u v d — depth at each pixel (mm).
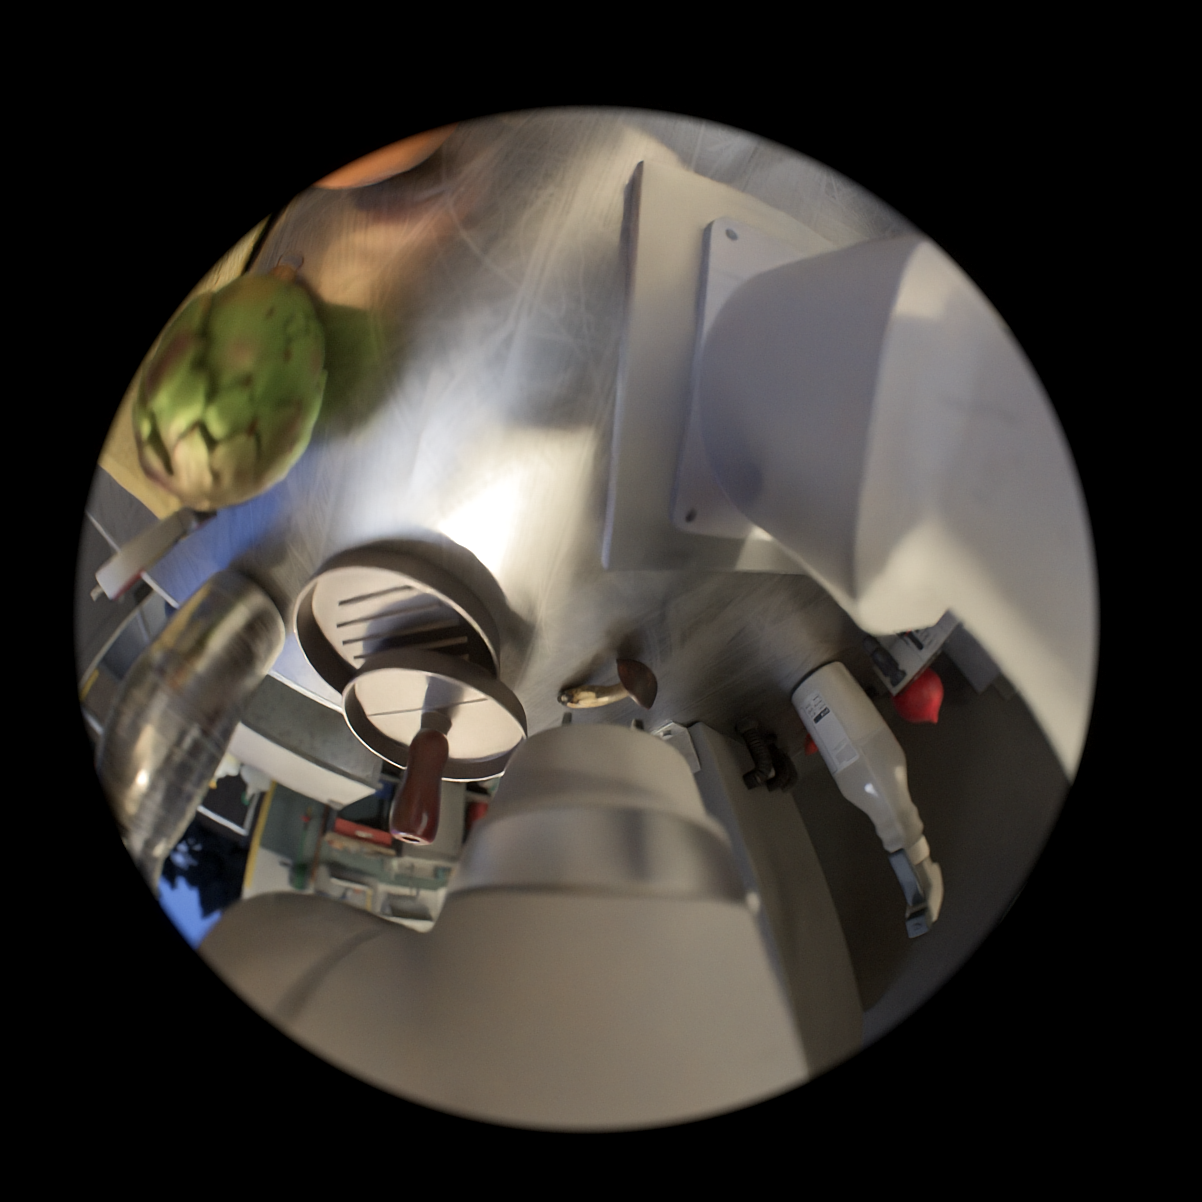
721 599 164
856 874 258
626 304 66
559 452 104
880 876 224
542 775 82
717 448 86
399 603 134
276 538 98
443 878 1975
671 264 53
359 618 135
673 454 101
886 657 199
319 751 512
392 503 104
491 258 51
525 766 90
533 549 130
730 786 214
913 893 76
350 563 101
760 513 85
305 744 489
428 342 68
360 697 146
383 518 108
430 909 1725
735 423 69
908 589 56
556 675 187
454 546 123
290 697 510
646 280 57
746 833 179
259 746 427
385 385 74
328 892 1211
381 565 104
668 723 250
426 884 1888
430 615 142
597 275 60
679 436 96
